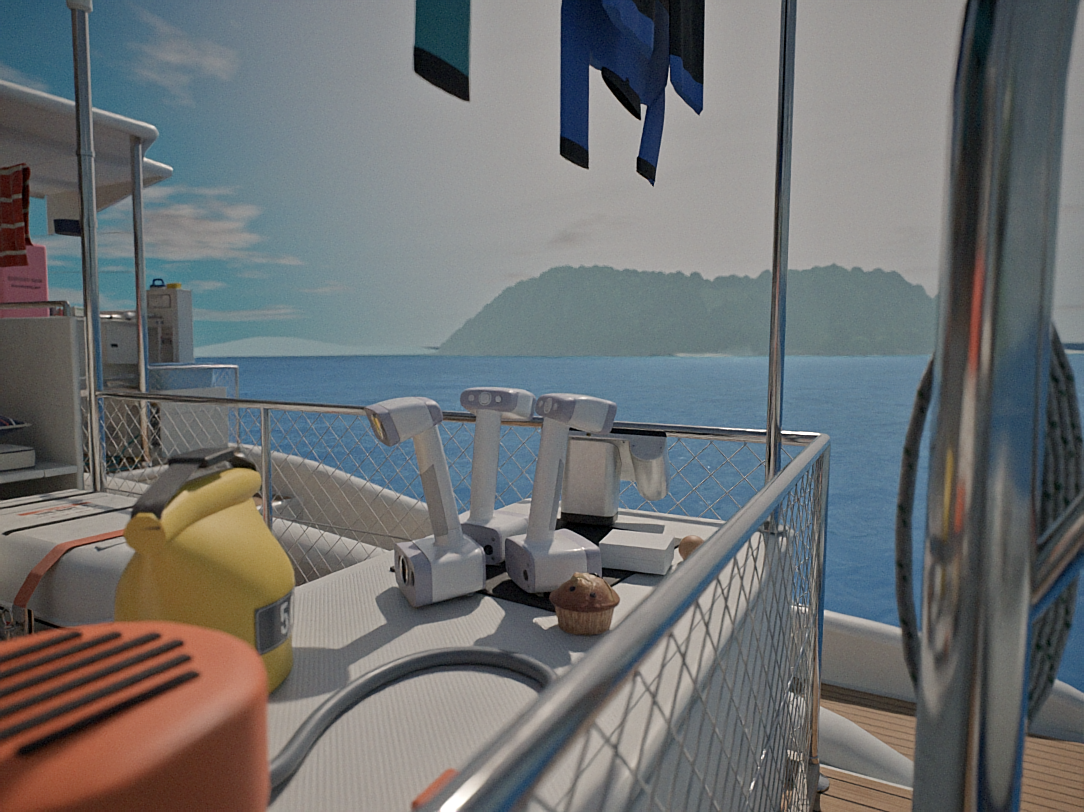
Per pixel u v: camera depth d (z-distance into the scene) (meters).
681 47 0.899
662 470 1.127
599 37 0.805
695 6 0.960
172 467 0.561
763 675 0.946
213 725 0.281
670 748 0.563
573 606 0.712
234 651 0.339
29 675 0.310
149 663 0.323
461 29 0.569
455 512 0.831
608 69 0.832
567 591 0.727
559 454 0.841
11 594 1.499
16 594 1.490
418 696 0.595
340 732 0.538
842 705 3.009
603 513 1.131
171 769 0.260
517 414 0.967
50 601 1.430
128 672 0.314
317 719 0.529
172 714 0.279
